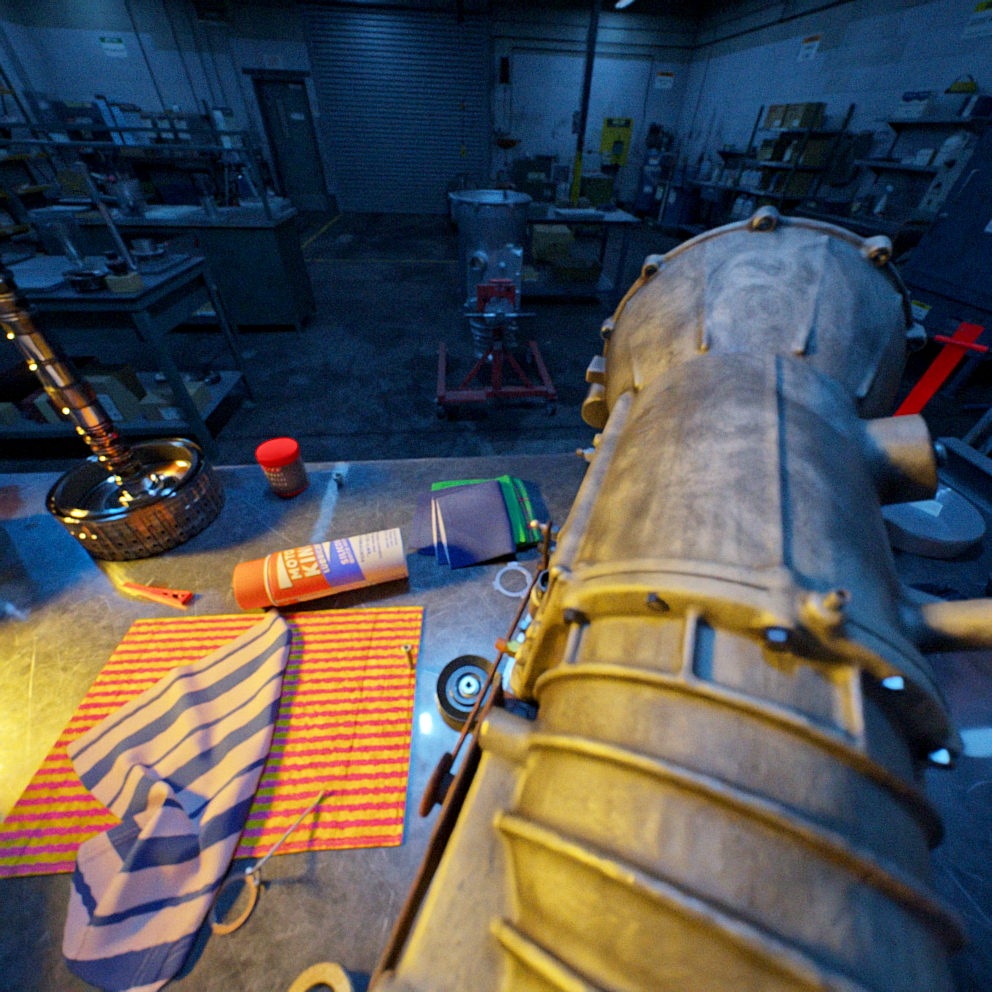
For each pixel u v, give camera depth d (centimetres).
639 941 19.9
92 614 64.6
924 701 26.3
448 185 884.2
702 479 37.2
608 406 75.8
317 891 42.1
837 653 26.1
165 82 749.3
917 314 341.6
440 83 782.8
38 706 54.4
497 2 727.3
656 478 40.3
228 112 287.7
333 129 808.5
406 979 23.6
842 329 50.7
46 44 706.7
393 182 871.4
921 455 40.8
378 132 818.2
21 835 44.4
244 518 81.0
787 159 529.7
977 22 368.0
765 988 17.9
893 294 57.2
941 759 27.3
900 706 26.7
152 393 224.1
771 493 34.3
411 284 507.4
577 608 34.6
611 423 57.8
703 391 47.3
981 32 365.5
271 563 62.9
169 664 58.7
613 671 28.5
